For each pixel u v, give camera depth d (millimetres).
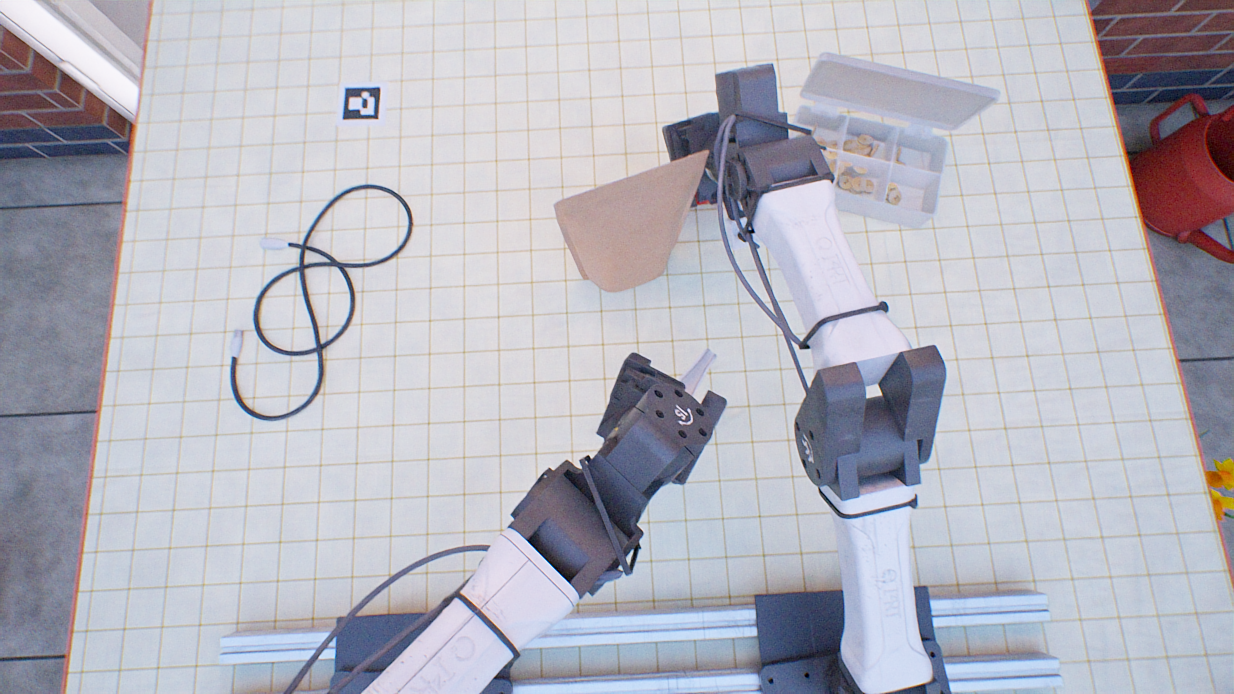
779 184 553
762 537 775
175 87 927
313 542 783
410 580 771
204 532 787
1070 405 805
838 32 929
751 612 728
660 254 781
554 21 941
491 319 842
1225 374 1669
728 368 822
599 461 458
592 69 922
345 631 725
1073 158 879
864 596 543
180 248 871
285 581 773
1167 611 750
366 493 795
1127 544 767
